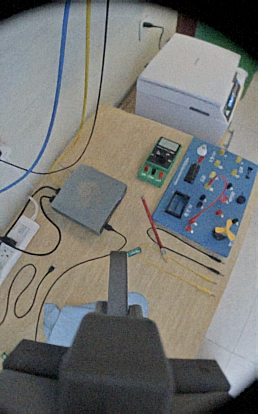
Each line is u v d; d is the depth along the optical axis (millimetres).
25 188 568
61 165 574
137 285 461
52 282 483
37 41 355
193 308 430
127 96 869
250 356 944
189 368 75
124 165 572
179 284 451
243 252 1142
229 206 482
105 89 680
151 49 830
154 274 465
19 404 53
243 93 1473
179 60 621
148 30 693
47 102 477
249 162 517
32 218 526
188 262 465
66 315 444
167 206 489
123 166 571
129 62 724
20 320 460
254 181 499
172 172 548
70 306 449
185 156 543
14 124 424
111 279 159
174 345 409
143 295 452
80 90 564
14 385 61
